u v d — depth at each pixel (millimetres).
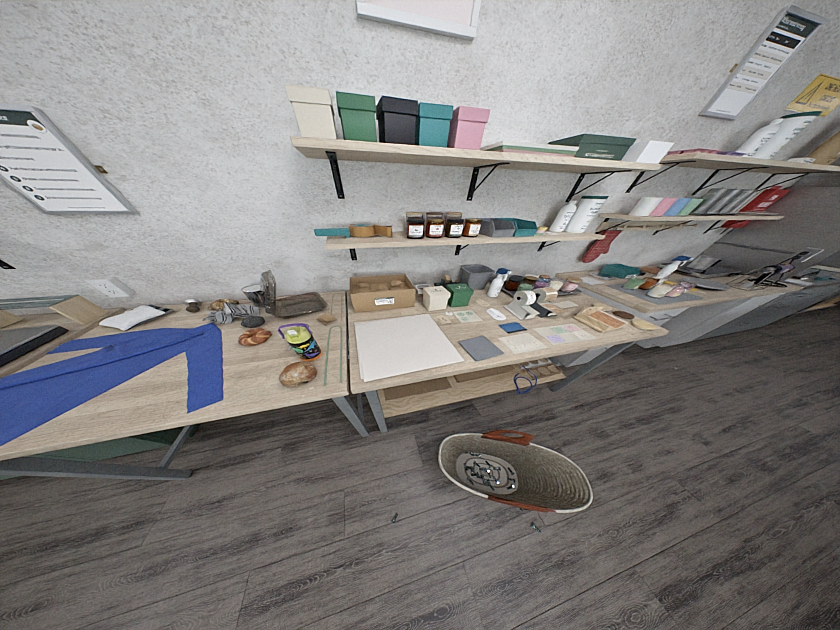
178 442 976
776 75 824
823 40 784
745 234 1523
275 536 830
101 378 595
